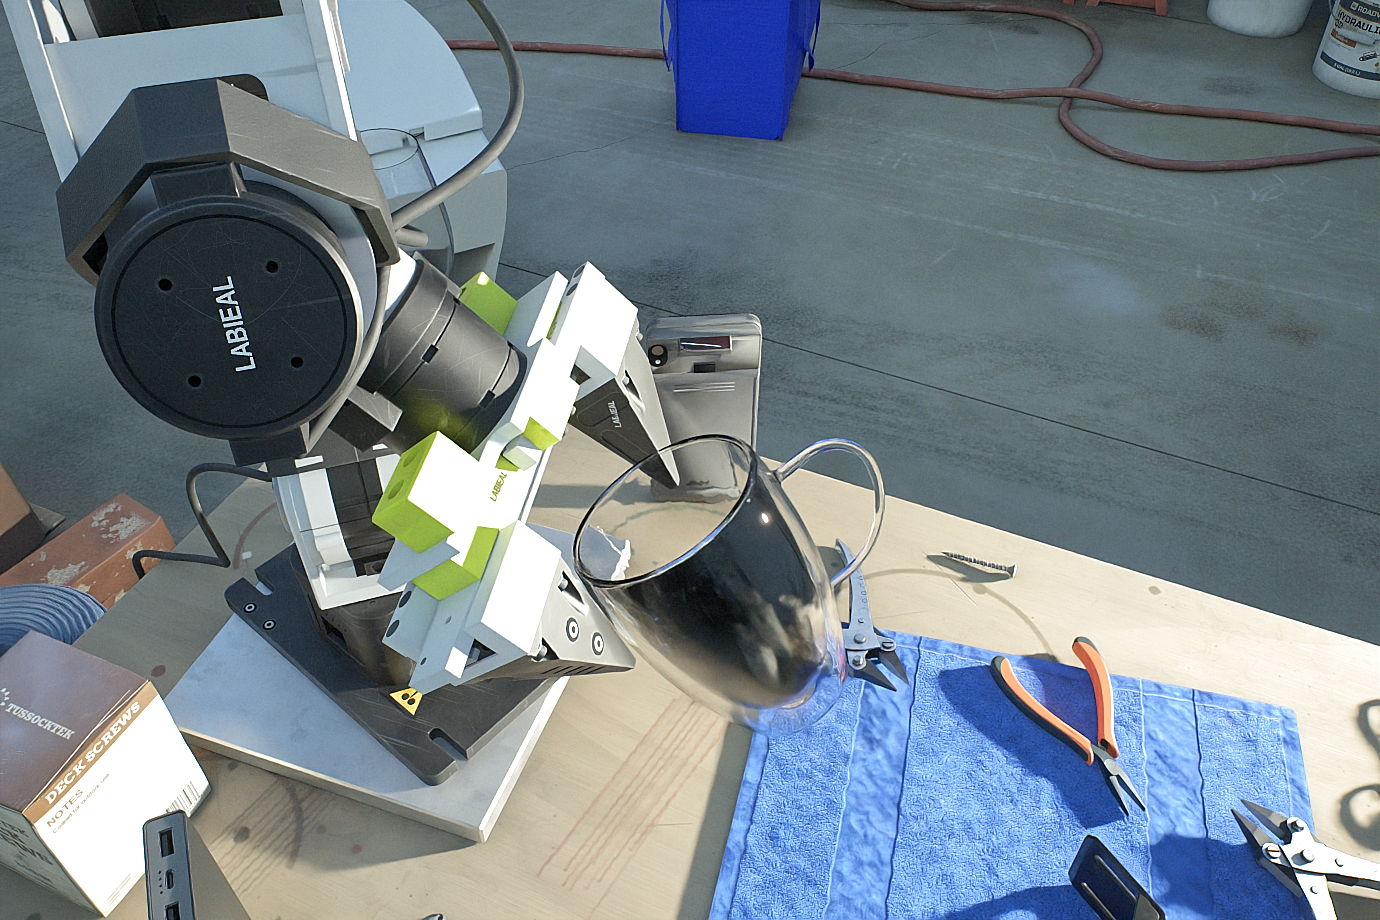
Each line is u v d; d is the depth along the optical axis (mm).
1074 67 3035
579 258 2373
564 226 2464
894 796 645
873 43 3151
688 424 765
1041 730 676
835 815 636
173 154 264
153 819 495
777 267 2346
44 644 595
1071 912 595
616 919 598
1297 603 1693
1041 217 2485
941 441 1956
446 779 639
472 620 355
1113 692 696
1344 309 2233
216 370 280
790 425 1988
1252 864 614
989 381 2074
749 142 2737
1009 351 2139
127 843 596
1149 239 2420
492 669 371
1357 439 1957
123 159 270
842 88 2948
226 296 274
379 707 662
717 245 2408
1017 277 2317
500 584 362
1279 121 2786
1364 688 703
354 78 1815
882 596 757
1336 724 684
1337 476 1890
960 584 765
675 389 742
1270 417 1999
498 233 1799
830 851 620
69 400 2043
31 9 283
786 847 622
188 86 270
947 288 2290
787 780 652
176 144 265
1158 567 1745
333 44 304
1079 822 632
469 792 633
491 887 611
